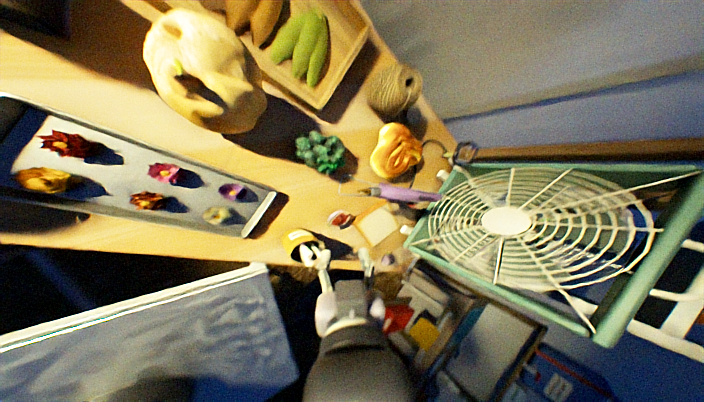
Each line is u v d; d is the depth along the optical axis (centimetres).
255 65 18.9
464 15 29.0
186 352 34.0
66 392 26.5
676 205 27.3
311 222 38.4
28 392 24.3
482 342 151.7
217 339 36.4
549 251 148.8
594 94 33.0
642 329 39.1
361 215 44.6
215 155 25.9
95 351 26.6
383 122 39.1
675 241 25.7
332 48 28.7
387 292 208.9
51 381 25.2
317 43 26.3
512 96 38.7
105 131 19.3
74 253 69.6
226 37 16.0
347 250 47.3
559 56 29.6
